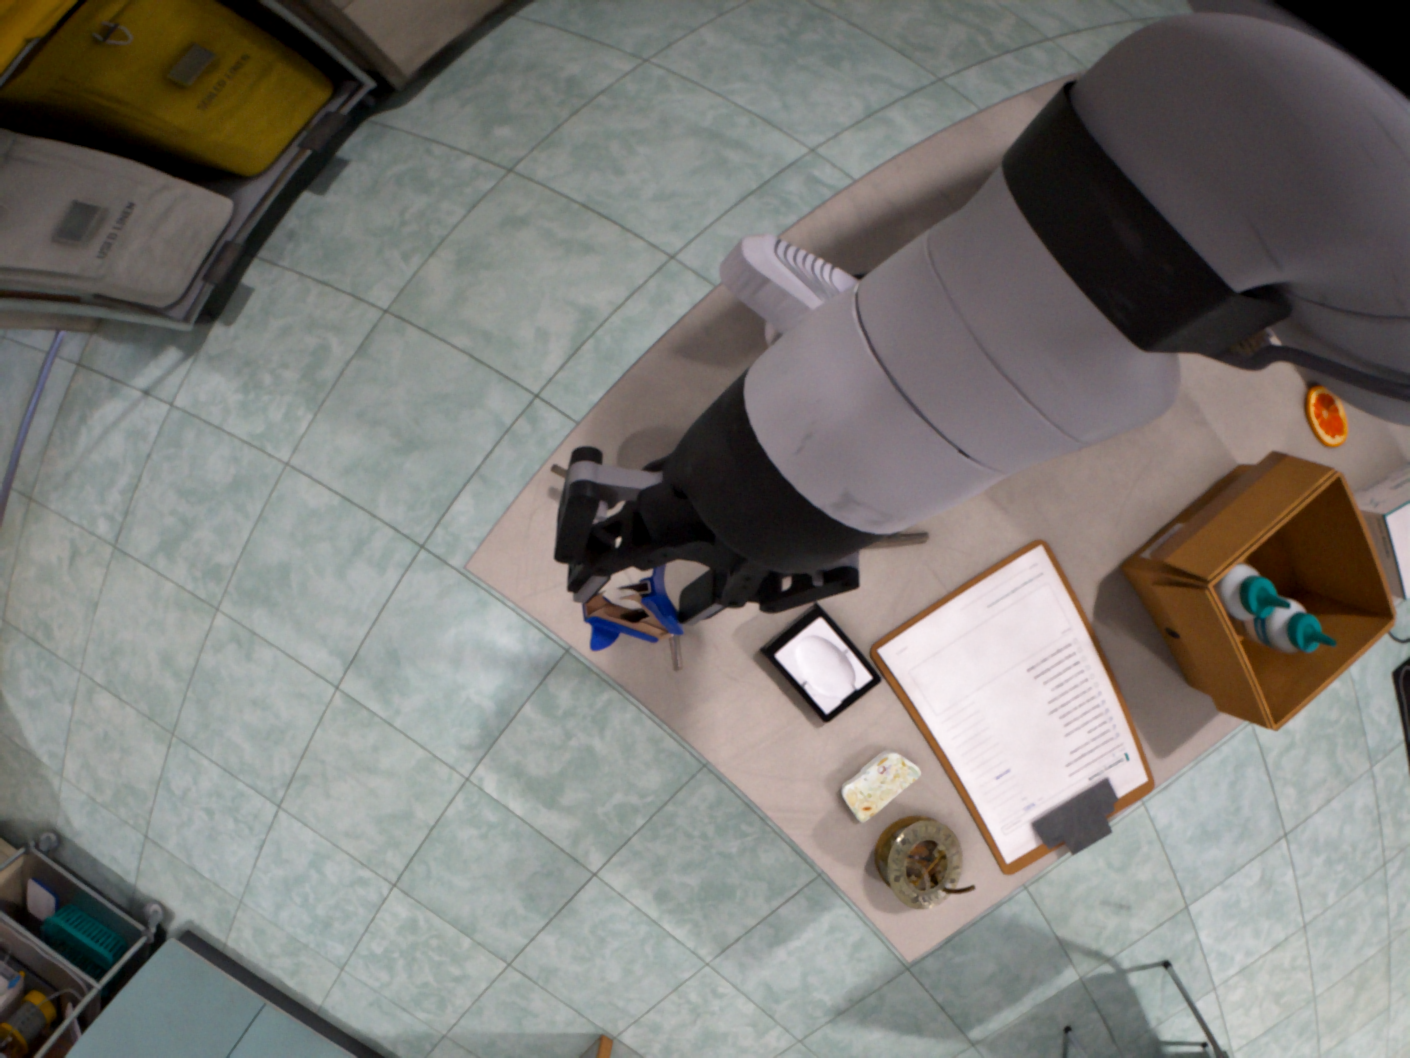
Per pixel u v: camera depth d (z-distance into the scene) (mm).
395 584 1096
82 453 754
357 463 894
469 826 1520
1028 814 605
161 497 889
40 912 1608
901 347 79
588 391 791
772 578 254
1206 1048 1639
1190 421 254
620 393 373
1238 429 234
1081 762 547
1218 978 1477
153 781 1452
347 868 1635
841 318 84
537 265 587
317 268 542
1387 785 883
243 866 1650
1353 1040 1493
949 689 529
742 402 124
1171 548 314
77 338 509
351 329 666
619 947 1737
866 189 180
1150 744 513
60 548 928
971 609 467
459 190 438
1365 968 1286
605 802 1442
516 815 1489
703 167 396
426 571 1076
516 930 1733
